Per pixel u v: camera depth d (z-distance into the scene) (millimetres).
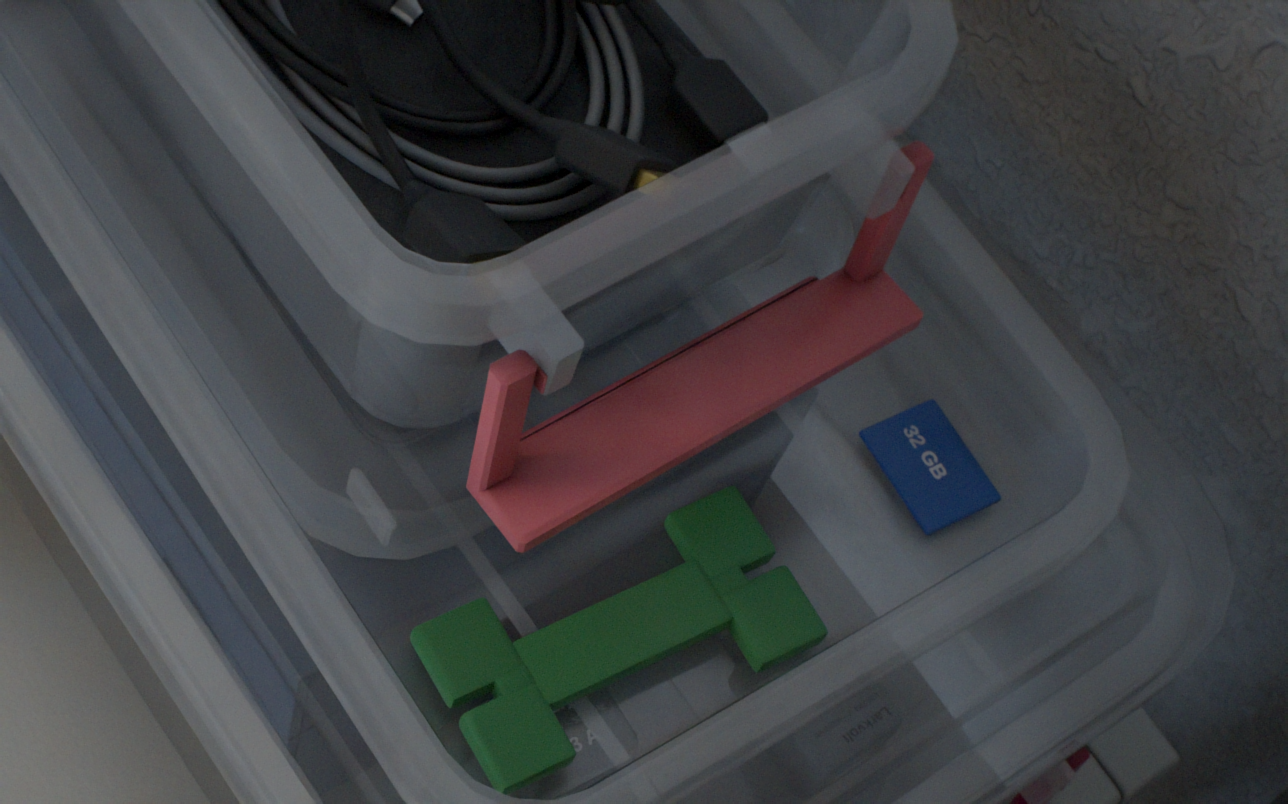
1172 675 613
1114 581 614
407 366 531
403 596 504
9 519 631
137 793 599
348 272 450
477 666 446
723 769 602
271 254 541
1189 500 566
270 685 517
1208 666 596
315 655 495
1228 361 524
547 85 454
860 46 583
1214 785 623
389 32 461
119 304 529
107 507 582
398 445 521
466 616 451
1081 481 602
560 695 445
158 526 539
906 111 581
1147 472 575
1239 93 474
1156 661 616
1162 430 560
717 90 454
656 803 575
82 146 547
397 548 509
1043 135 539
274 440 516
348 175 443
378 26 461
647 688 610
